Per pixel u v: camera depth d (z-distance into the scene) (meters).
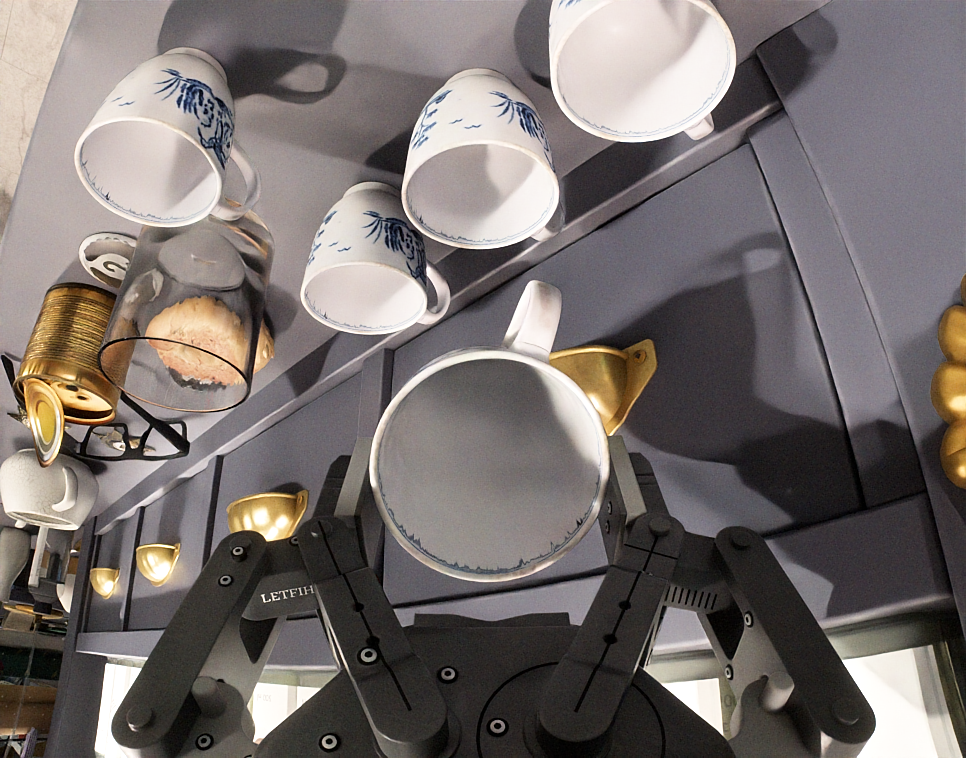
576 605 0.226
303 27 0.238
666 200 0.275
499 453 0.215
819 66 0.217
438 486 0.203
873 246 0.182
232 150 0.262
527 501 0.198
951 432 0.139
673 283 0.257
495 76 0.258
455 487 0.207
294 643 0.357
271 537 0.424
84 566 0.897
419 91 0.271
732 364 0.224
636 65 0.231
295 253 0.370
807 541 0.173
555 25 0.190
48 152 0.281
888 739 0.157
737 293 0.232
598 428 0.159
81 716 0.788
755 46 0.246
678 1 0.212
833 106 0.208
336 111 0.279
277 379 0.504
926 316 0.163
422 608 0.286
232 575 0.126
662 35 0.225
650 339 0.256
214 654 0.109
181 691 0.098
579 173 0.310
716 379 0.227
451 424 0.213
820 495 0.184
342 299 0.331
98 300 0.386
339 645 0.105
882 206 0.183
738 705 0.106
